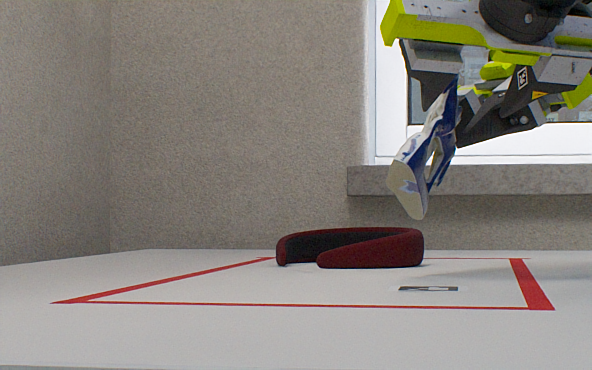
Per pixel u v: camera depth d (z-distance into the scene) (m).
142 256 1.391
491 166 1.616
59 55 1.558
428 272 1.031
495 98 0.950
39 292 0.792
